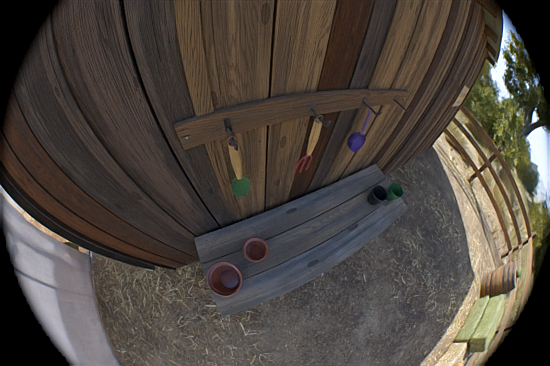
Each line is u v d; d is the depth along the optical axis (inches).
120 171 13.15
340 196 41.26
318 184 42.40
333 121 24.14
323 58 14.72
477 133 153.32
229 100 14.50
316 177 38.20
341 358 35.24
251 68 12.82
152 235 26.58
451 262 54.24
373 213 38.99
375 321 43.58
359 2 9.56
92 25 2.95
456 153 113.12
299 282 29.44
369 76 19.10
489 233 60.96
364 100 21.50
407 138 49.02
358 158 41.05
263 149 22.37
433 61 20.25
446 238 63.09
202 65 10.43
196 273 52.25
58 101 4.22
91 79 5.88
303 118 21.12
